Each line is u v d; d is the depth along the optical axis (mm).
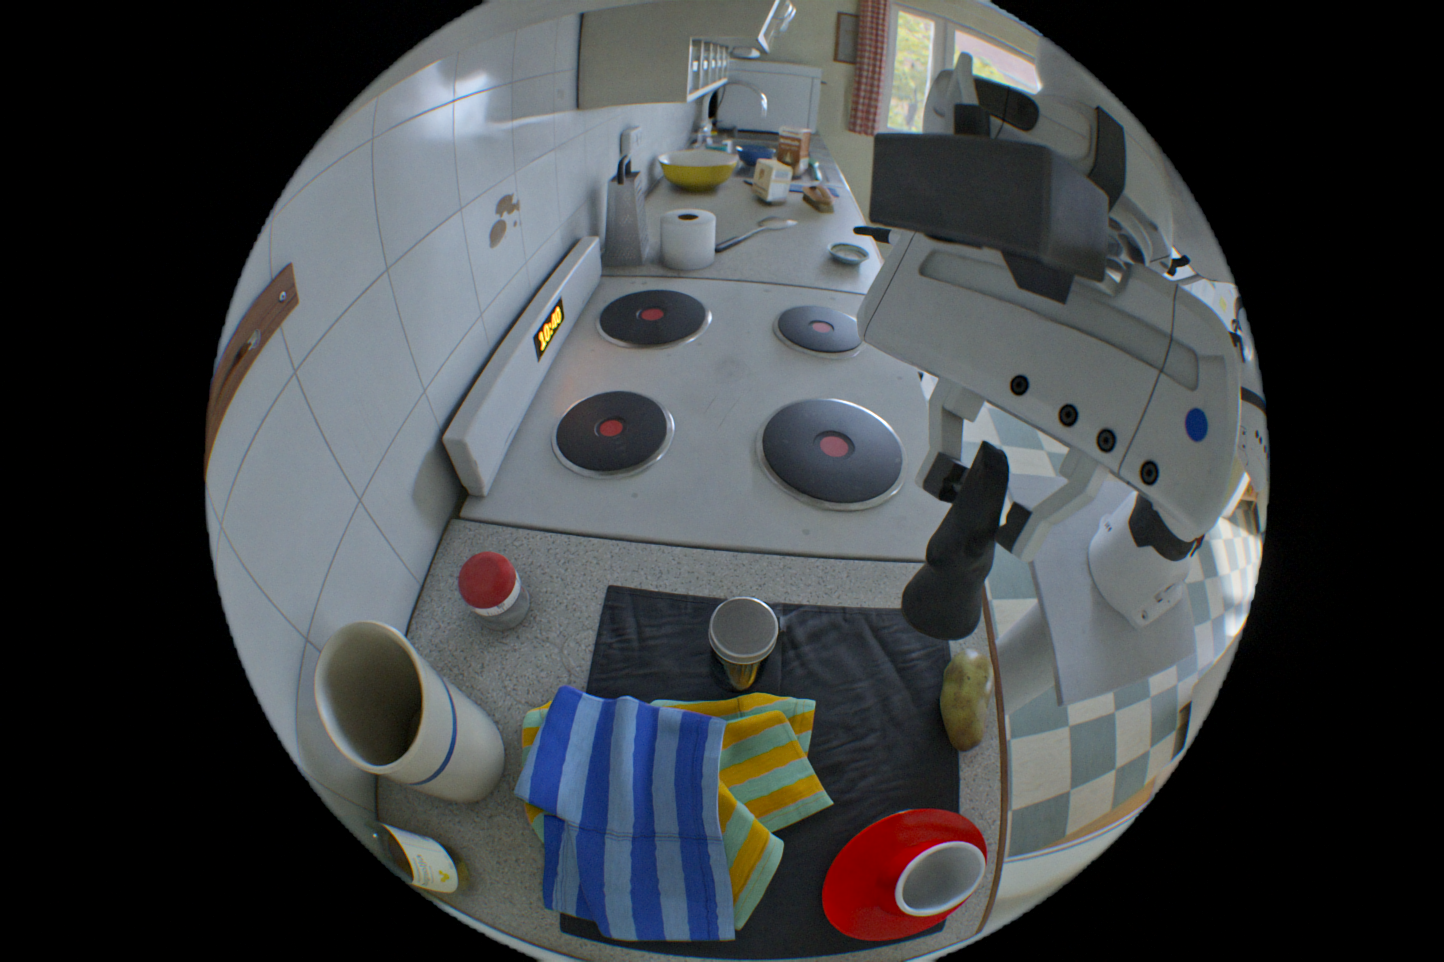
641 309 840
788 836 338
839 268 1014
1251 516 1779
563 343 778
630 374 728
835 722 413
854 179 2814
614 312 830
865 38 1887
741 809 331
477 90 376
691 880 297
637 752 360
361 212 281
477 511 548
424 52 99
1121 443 129
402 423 427
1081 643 459
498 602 418
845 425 666
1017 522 167
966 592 188
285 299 205
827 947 244
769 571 522
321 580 297
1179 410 110
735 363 757
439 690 280
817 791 363
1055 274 134
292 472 260
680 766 350
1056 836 875
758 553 546
